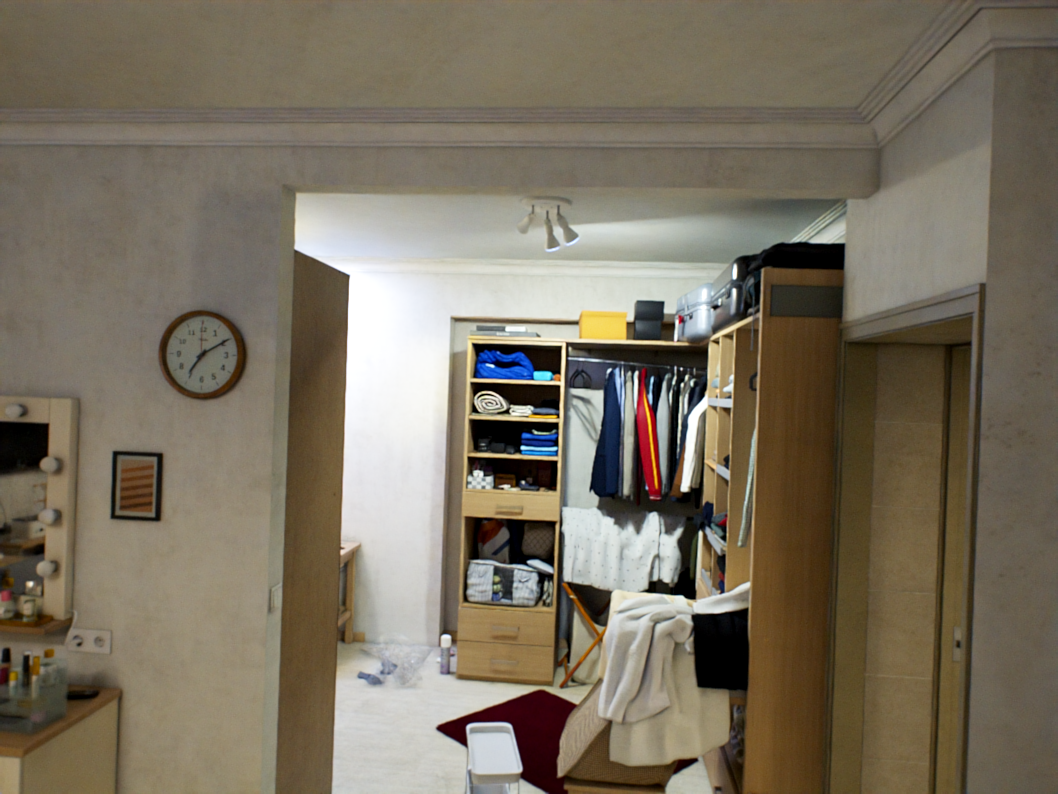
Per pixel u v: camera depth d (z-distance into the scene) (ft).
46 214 8.821
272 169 8.549
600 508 17.848
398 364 17.763
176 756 8.660
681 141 8.036
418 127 8.256
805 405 9.237
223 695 8.604
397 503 17.764
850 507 8.776
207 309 8.625
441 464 17.660
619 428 15.363
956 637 8.656
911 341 8.436
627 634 9.460
